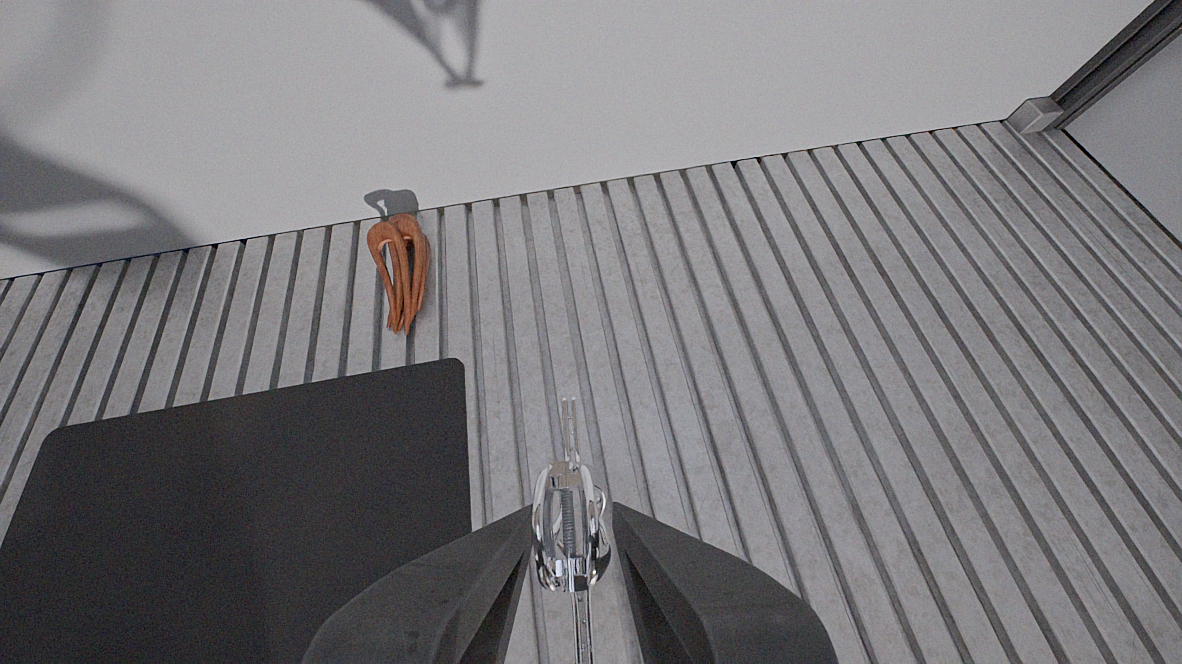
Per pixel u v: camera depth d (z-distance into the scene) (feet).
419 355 1.150
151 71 0.862
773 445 1.012
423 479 0.993
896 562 0.893
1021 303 1.164
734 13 0.978
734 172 1.423
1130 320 1.130
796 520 0.936
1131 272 1.199
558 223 1.395
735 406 1.097
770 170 1.425
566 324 1.179
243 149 1.066
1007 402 1.040
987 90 1.355
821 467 0.985
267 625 0.869
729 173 1.422
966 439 1.003
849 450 1.001
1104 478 0.953
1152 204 1.284
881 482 1.002
